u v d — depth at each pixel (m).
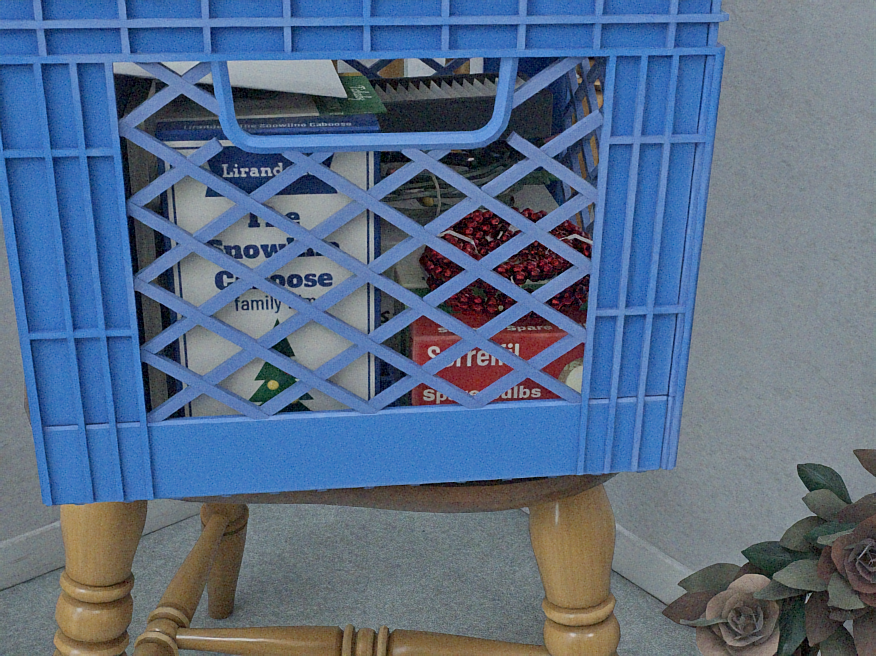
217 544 1.108
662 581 1.278
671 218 0.604
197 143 0.565
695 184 0.596
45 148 0.544
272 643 0.978
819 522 0.929
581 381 0.651
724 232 1.106
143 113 0.546
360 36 0.546
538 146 0.801
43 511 1.301
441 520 1.421
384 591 1.300
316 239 0.582
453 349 0.619
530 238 0.598
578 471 0.657
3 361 1.213
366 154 0.578
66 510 0.748
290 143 0.560
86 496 0.625
